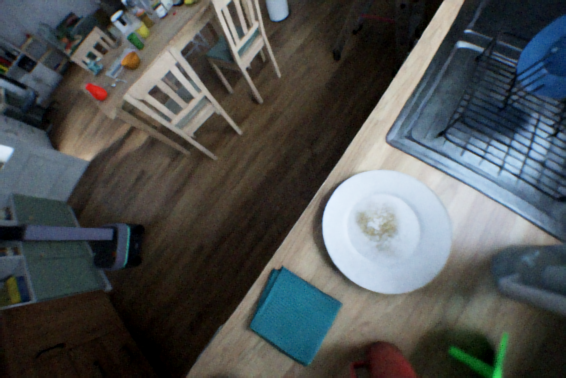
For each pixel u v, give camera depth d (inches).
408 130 14.86
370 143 15.44
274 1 66.53
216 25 85.89
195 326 50.01
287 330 12.98
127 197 69.55
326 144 54.58
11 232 30.36
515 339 9.52
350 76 58.74
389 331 11.73
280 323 13.22
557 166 11.32
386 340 11.62
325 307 12.72
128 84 39.08
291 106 61.14
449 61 15.64
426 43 16.59
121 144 79.42
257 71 69.41
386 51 58.05
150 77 31.72
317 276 13.82
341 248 13.41
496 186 12.12
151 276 57.70
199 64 79.93
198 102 47.52
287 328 13.01
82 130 93.85
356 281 12.37
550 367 8.59
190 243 57.18
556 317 9.13
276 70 62.33
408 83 15.98
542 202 11.14
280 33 72.44
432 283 11.83
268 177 56.40
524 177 11.89
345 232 13.88
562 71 10.28
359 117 54.26
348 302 12.85
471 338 10.32
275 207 53.42
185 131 47.82
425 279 11.38
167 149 70.39
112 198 71.83
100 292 51.64
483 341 10.06
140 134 77.43
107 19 129.38
